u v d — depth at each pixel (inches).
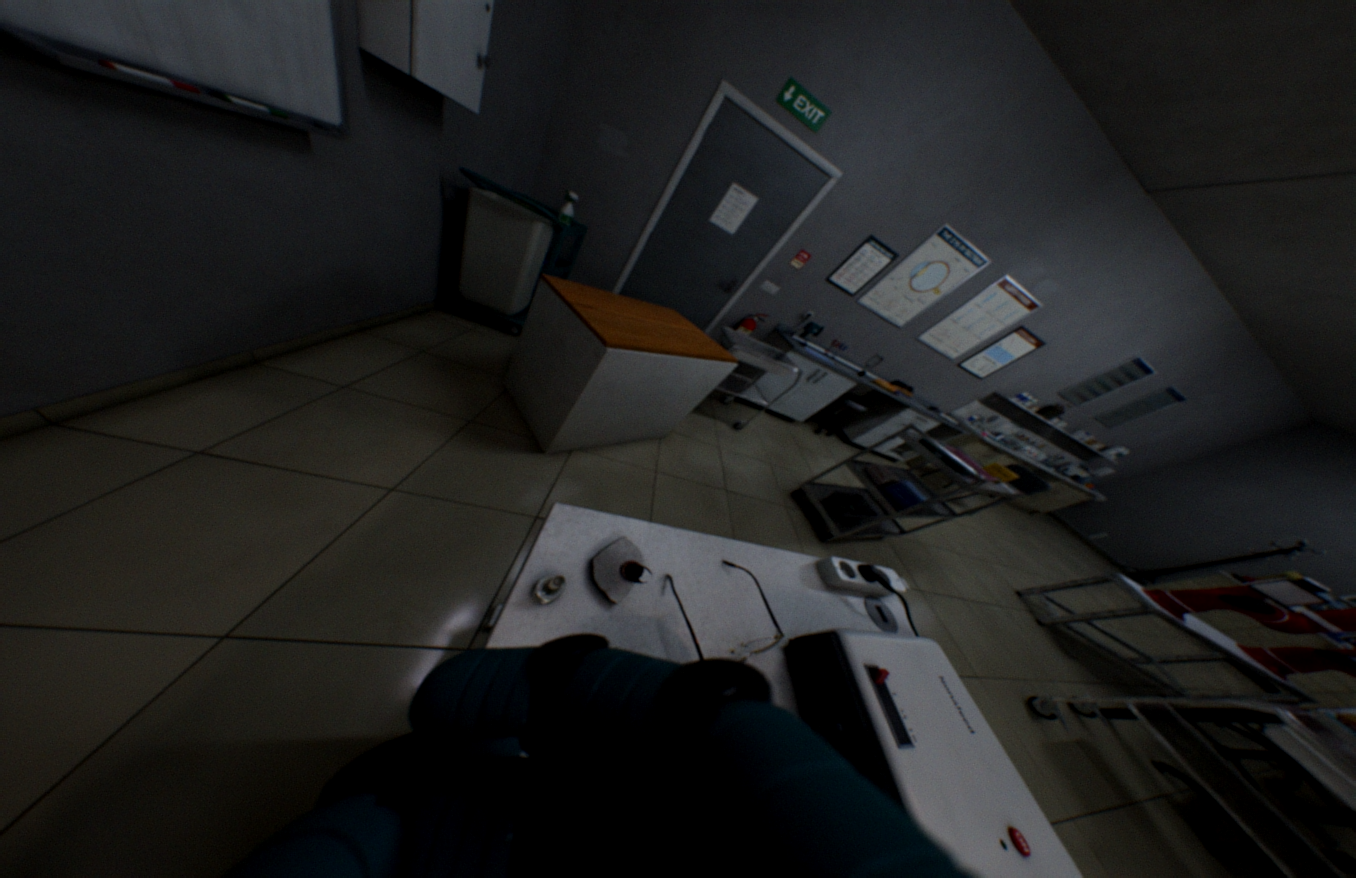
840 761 2.23
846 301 108.19
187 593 25.27
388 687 26.05
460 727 3.42
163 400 35.13
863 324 114.75
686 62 67.85
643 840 2.78
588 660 3.73
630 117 74.29
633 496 55.47
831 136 76.62
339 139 35.13
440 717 3.45
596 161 80.39
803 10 62.67
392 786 3.32
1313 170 61.40
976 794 12.19
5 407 26.75
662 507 56.52
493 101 56.38
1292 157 61.23
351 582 30.14
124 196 26.29
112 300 28.85
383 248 52.51
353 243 47.16
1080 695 67.76
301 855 2.64
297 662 24.99
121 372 32.05
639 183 83.77
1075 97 71.49
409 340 61.81
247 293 38.27
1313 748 39.42
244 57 27.56
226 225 33.09
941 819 10.95
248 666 23.82
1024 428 157.21
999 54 66.81
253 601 26.47
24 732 18.56
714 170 81.70
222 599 25.82
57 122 22.04
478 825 3.13
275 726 22.35
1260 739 80.98
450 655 29.20
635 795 3.18
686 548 19.58
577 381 43.51
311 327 48.57
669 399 58.50
